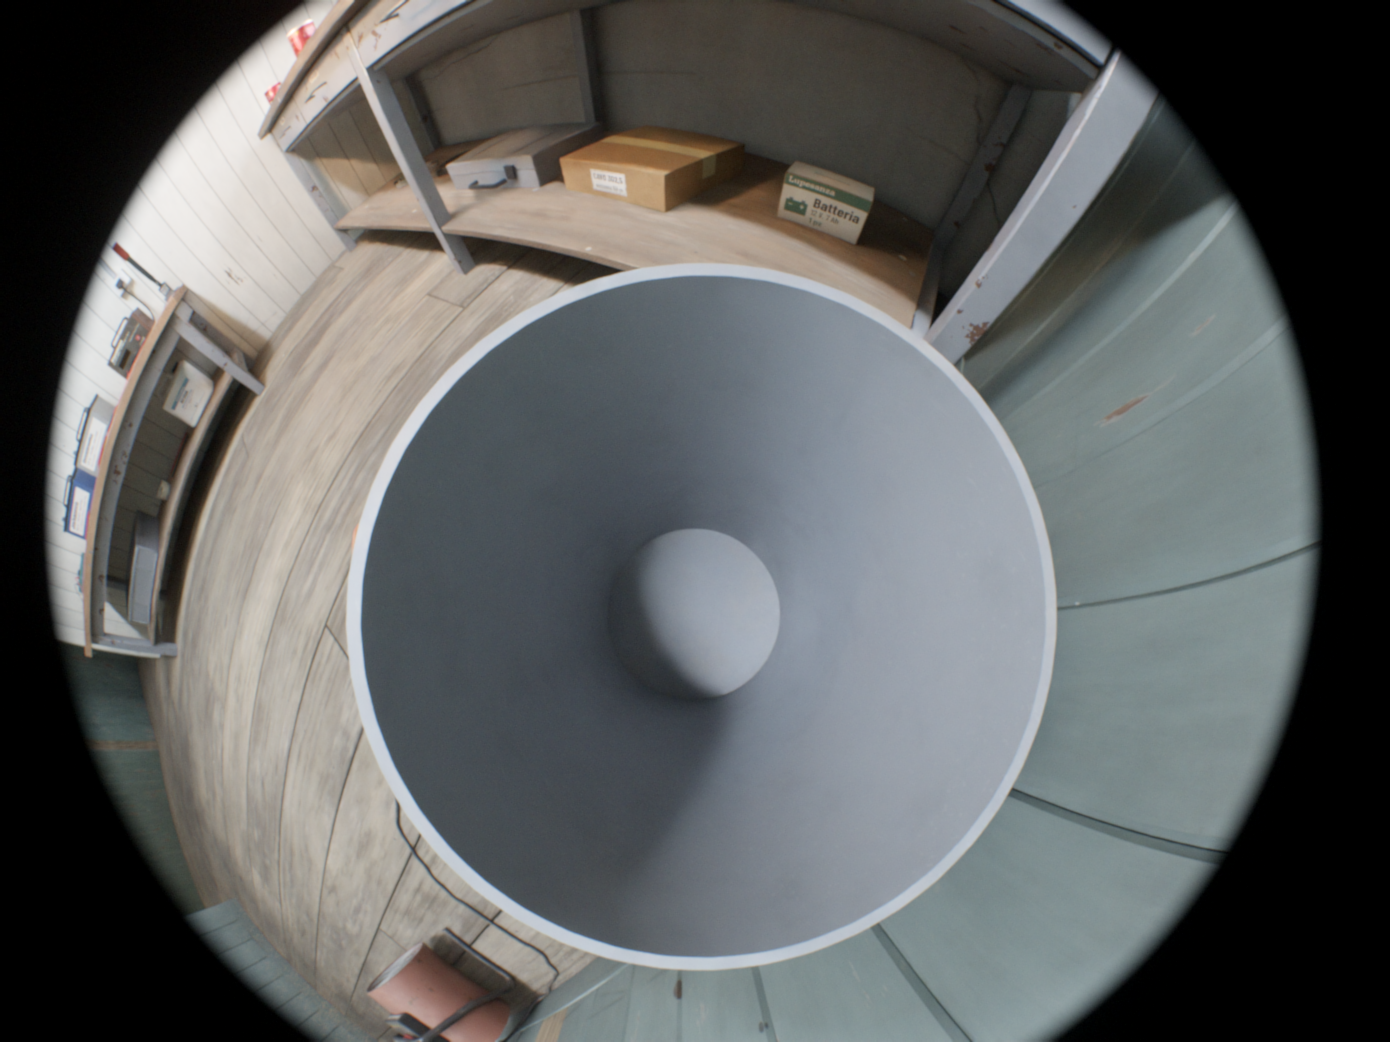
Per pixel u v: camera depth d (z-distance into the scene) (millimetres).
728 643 526
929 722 168
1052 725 127
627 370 217
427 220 614
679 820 196
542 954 339
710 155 503
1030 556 128
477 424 170
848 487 275
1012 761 96
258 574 541
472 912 367
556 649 325
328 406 666
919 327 512
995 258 203
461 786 125
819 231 551
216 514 585
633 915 101
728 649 524
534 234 548
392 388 667
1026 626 125
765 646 524
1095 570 147
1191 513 65
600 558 449
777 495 373
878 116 411
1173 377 79
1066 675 137
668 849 162
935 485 191
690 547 563
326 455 626
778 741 296
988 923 62
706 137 540
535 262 763
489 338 148
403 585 145
